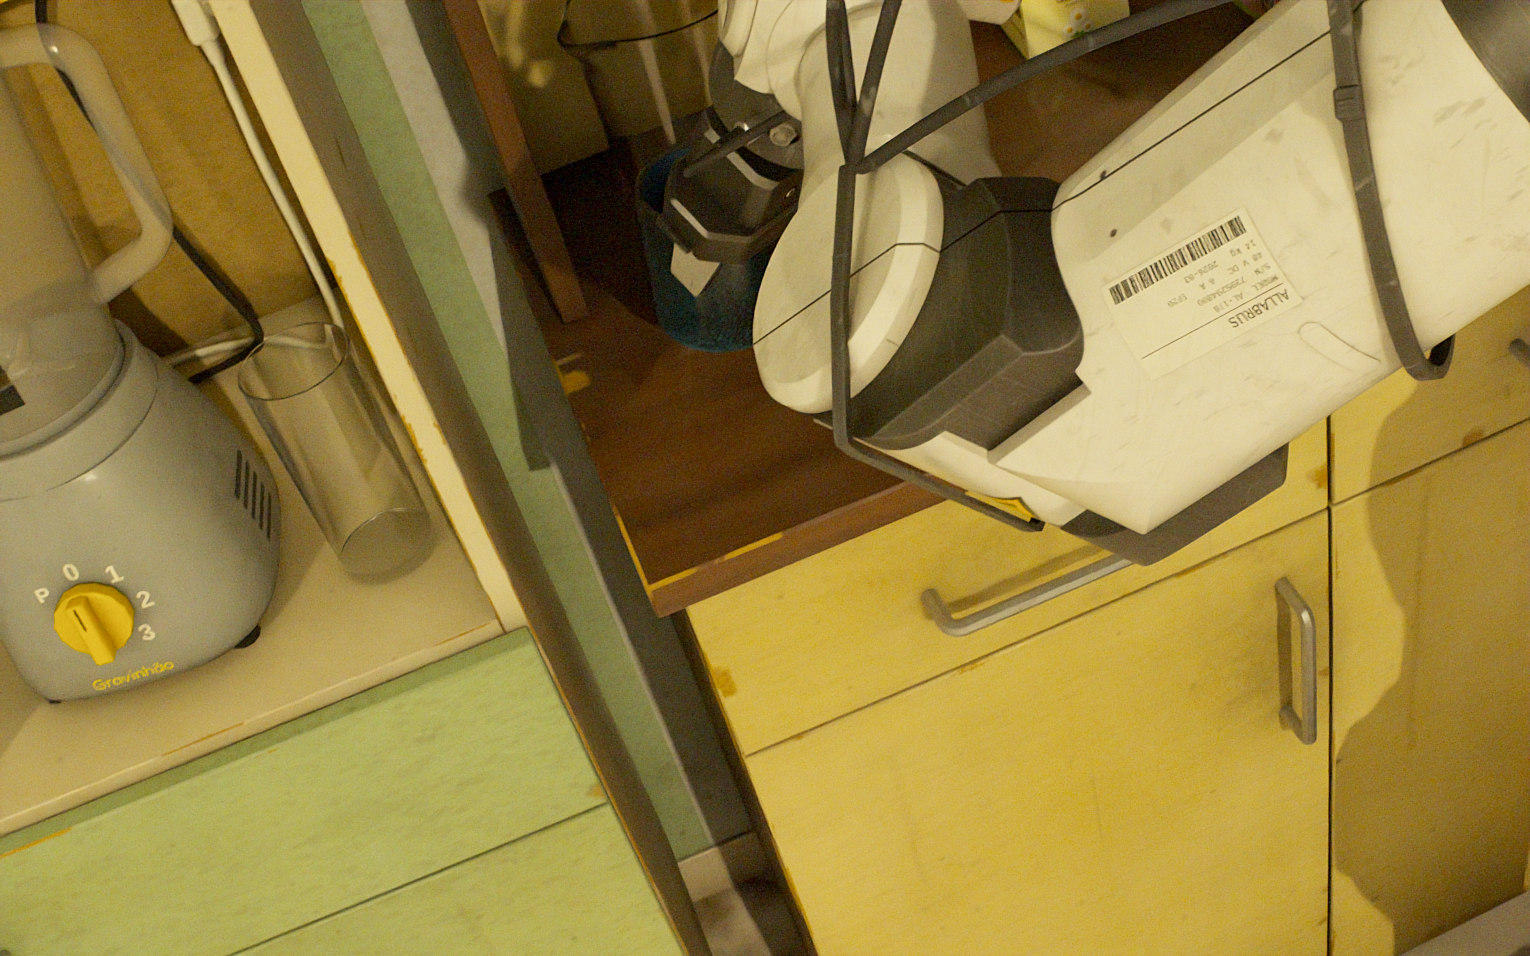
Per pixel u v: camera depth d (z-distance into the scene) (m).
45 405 0.972
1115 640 1.089
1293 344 0.413
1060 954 1.286
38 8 0.894
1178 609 1.091
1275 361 0.418
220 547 0.969
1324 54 0.390
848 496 0.942
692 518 0.956
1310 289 0.403
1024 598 0.986
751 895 1.802
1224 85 0.416
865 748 1.071
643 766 1.670
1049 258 0.445
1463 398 1.064
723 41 0.673
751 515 0.948
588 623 1.538
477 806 1.028
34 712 0.996
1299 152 0.392
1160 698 1.140
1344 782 1.277
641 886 1.120
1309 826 1.297
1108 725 1.138
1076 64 1.201
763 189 0.816
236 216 1.190
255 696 0.967
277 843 0.993
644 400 1.037
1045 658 1.077
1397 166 0.380
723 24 0.673
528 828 1.053
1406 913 1.434
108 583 0.939
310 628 0.998
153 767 0.952
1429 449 1.082
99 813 0.940
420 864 1.042
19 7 1.055
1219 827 1.255
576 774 1.039
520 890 1.085
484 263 1.293
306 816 0.988
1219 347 0.420
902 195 0.481
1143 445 0.445
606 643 1.559
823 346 0.486
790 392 0.497
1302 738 1.169
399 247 1.166
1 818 0.939
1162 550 0.508
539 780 1.032
